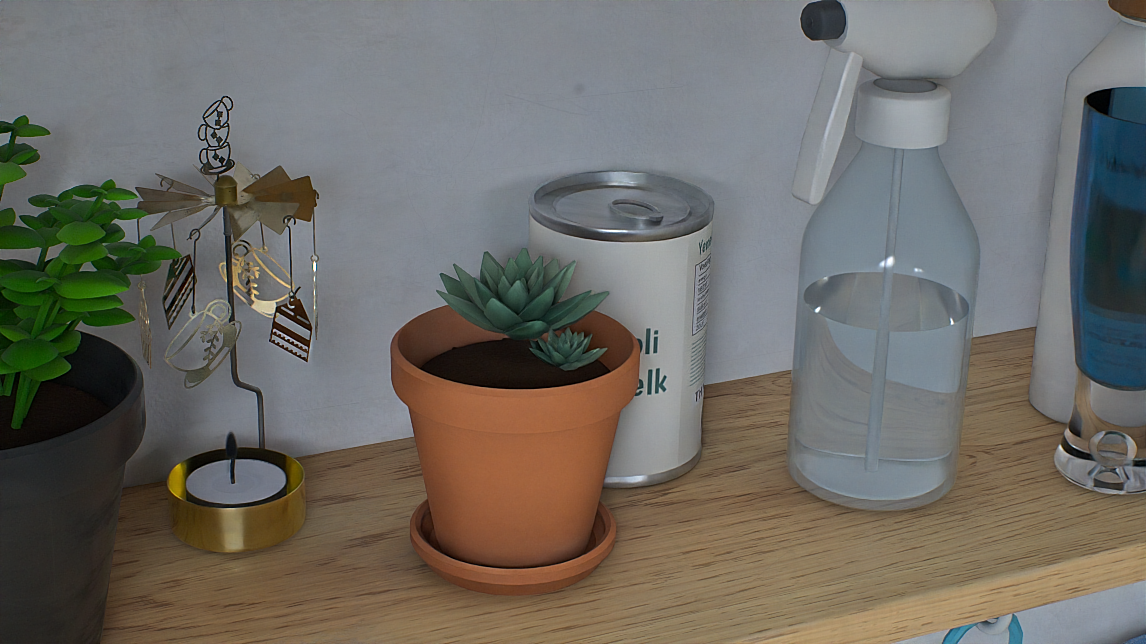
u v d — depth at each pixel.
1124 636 1.081
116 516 0.652
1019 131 0.923
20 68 0.712
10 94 0.714
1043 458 0.831
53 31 0.712
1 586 0.617
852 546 0.756
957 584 0.731
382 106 0.779
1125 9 0.806
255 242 0.776
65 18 0.713
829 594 0.722
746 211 0.872
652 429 0.788
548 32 0.799
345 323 0.806
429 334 0.737
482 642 0.685
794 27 0.849
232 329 0.704
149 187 0.749
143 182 0.747
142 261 0.632
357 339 0.811
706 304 0.794
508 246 0.826
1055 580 0.749
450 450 0.695
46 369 0.623
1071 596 0.756
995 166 0.924
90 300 0.612
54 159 0.729
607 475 0.793
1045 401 0.865
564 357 0.693
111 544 0.654
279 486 0.752
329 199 0.783
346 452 0.821
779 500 0.790
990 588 0.735
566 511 0.709
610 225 0.770
